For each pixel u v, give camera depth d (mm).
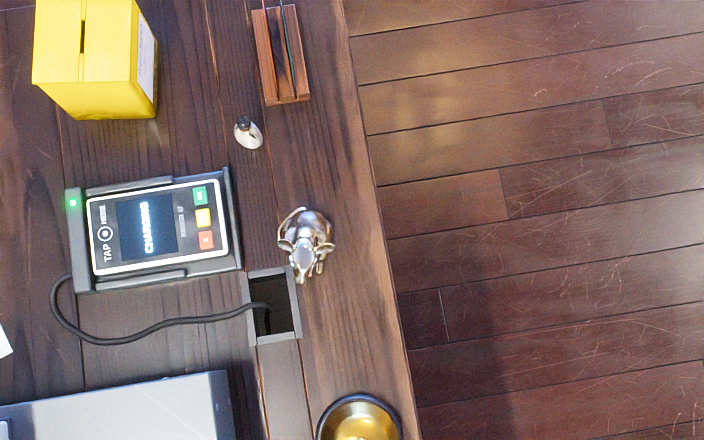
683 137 1705
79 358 703
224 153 742
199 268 708
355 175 738
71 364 702
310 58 762
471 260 1649
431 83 1729
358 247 724
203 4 773
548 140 1703
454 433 1577
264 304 717
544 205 1673
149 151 742
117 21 657
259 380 700
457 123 1710
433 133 1705
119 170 739
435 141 1702
